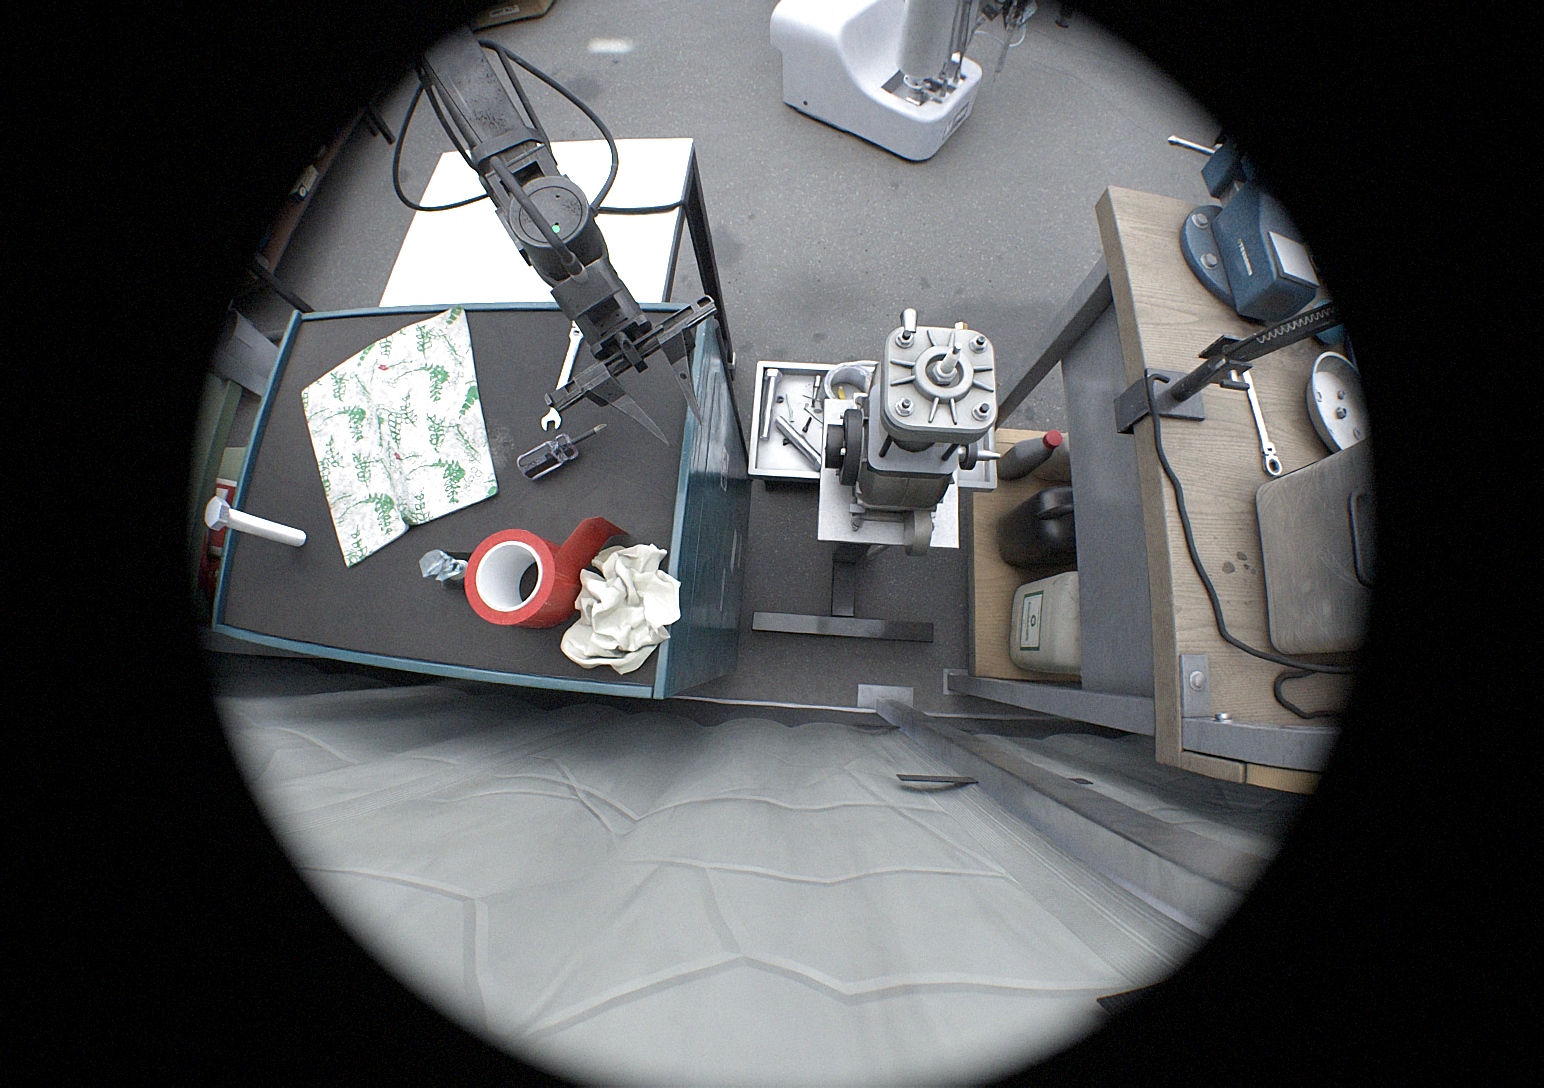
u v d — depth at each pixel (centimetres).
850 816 46.4
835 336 154.2
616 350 44.6
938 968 22.2
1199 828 42.3
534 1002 19.7
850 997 21.2
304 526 56.7
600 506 56.6
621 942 24.6
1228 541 49.2
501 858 32.8
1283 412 52.5
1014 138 173.6
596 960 23.0
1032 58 186.3
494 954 23.6
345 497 57.0
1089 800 38.3
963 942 24.4
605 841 42.8
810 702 130.0
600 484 57.2
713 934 25.2
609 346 44.4
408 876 26.8
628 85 183.5
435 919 23.7
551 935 26.6
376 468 57.7
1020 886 31.8
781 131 174.9
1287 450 51.4
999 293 157.1
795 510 141.8
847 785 57.3
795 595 136.4
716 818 44.5
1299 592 42.3
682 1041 16.7
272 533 51.4
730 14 194.4
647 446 58.1
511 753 61.8
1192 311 55.6
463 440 58.2
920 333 49.7
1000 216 164.5
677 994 19.9
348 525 56.1
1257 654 43.6
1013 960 22.4
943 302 156.5
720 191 168.4
